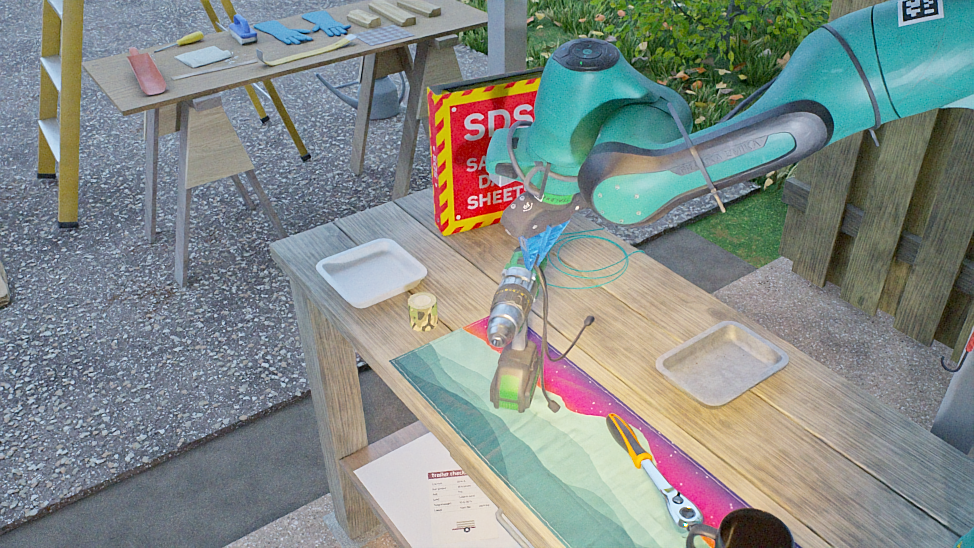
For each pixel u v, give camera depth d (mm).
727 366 1354
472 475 1211
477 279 1573
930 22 697
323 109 4397
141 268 3158
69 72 3135
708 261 3199
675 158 796
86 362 2701
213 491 2279
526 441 1224
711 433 1233
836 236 2800
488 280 1570
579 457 1196
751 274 3069
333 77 4780
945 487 1138
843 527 1086
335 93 4186
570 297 1522
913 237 2590
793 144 760
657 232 3332
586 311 1486
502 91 1576
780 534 992
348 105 4437
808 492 1137
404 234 1710
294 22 3281
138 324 2868
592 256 1634
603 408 1279
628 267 1601
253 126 4224
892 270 2723
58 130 3510
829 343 2731
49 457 2352
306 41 3087
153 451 2371
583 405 1285
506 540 1722
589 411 1274
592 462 1188
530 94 1605
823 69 743
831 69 739
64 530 2168
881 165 2561
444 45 3153
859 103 743
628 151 819
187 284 3060
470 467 1207
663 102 882
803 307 2897
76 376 2643
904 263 2676
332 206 3527
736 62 4955
